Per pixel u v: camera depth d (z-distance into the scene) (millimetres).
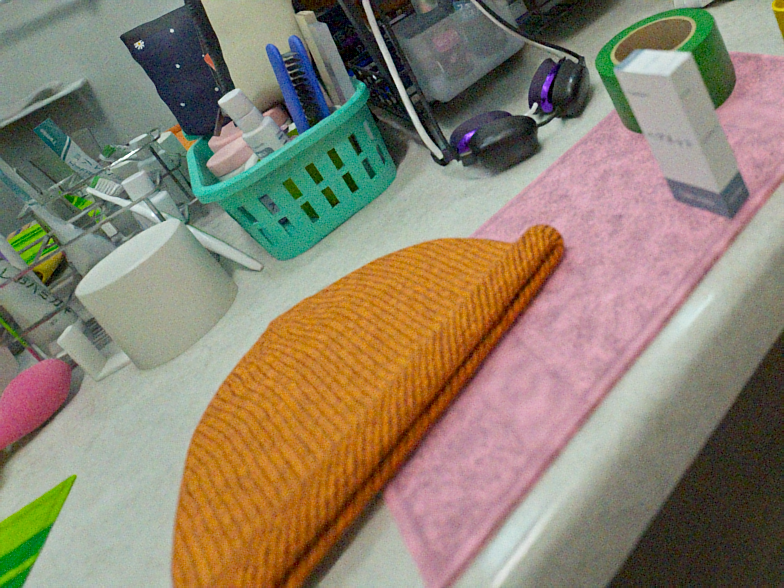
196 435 341
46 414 431
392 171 554
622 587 289
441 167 536
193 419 371
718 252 309
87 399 441
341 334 364
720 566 330
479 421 278
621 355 277
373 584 237
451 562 228
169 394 404
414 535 243
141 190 533
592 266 337
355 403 309
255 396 348
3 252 492
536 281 331
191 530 283
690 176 329
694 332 279
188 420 372
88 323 532
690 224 334
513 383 289
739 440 339
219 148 566
